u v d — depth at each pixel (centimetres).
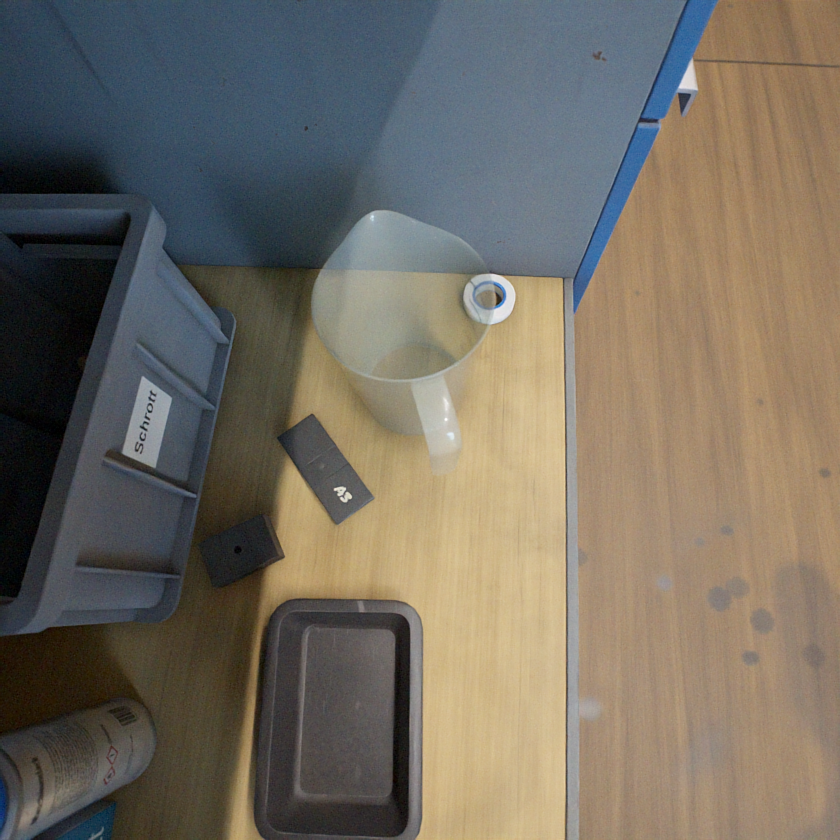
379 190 42.6
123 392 35.7
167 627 42.9
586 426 65.4
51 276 45.0
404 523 44.8
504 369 48.9
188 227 48.9
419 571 43.4
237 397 49.4
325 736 39.5
